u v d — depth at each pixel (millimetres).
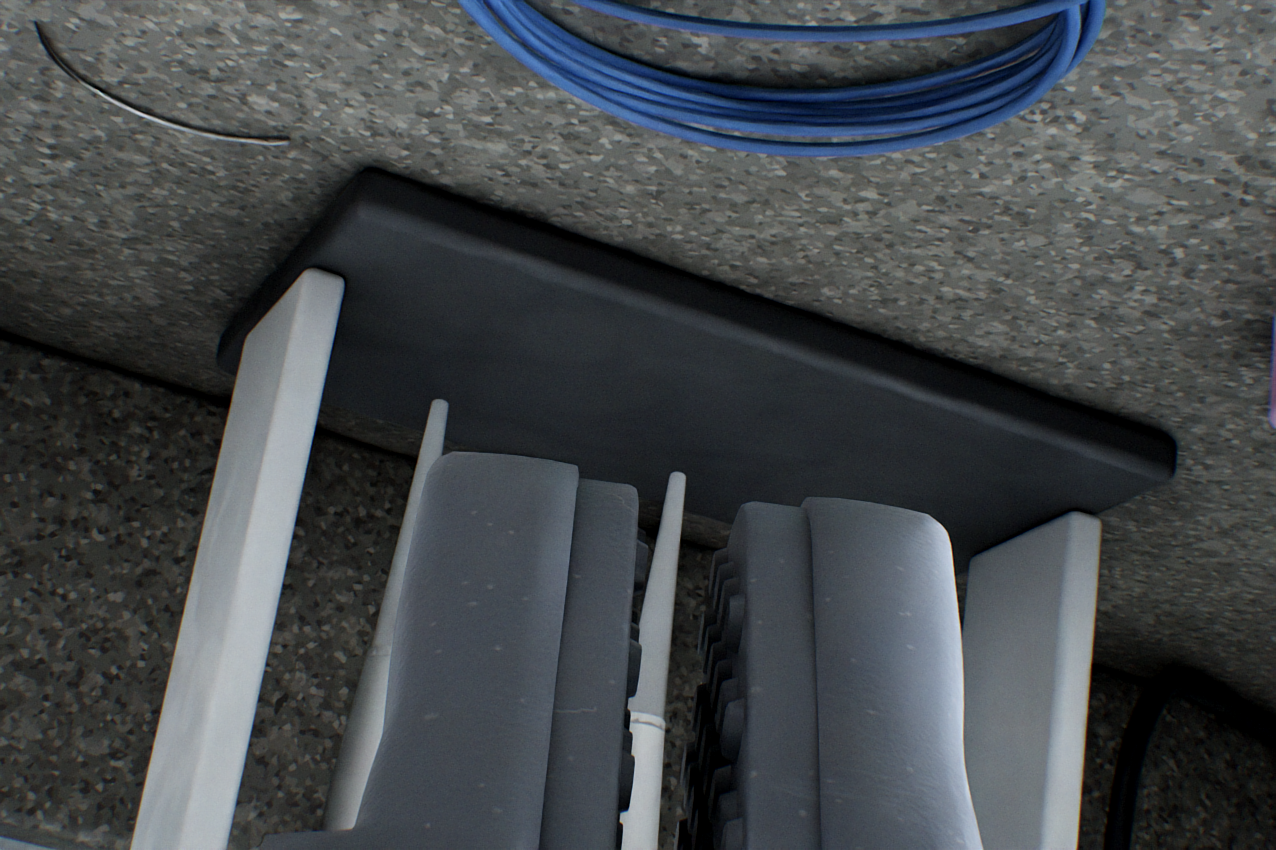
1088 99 379
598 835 109
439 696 116
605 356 468
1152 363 460
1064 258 427
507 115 409
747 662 121
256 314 479
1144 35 360
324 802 526
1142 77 371
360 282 454
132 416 533
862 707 118
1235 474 502
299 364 442
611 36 382
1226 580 557
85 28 403
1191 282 429
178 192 454
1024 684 500
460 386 492
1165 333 448
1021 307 447
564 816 110
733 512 534
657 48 383
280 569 429
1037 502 504
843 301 455
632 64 386
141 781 511
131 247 478
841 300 455
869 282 446
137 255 481
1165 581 563
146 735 514
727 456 505
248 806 519
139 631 520
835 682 119
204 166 442
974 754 510
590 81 380
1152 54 365
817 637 122
